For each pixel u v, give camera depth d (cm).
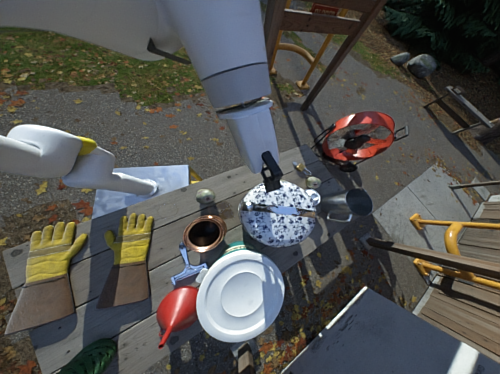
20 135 25.1
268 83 12.1
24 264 34.5
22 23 5.2
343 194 47.2
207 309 25.4
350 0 82.6
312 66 186.7
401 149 222.3
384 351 80.2
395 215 170.2
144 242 40.6
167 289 39.3
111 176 41.3
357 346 88.0
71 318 33.2
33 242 35.3
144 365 33.2
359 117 114.6
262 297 28.0
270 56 95.2
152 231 43.4
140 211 44.5
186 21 8.1
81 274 36.3
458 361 64.7
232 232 48.6
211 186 52.6
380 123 105.2
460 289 131.0
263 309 27.4
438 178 219.4
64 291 33.4
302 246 52.5
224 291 27.0
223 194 52.6
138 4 7.0
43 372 29.3
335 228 58.4
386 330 89.2
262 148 15.1
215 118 158.3
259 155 15.7
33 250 34.7
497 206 203.3
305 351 98.0
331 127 132.6
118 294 35.0
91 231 39.9
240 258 29.3
